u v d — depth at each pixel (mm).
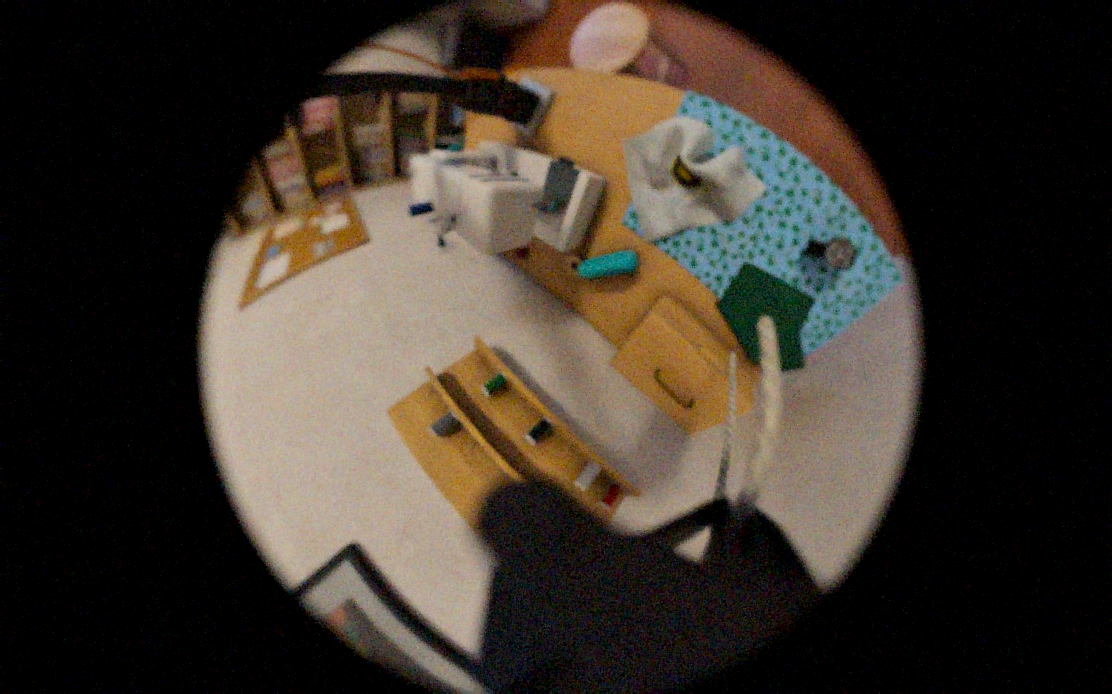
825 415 340
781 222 182
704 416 350
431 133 865
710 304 344
